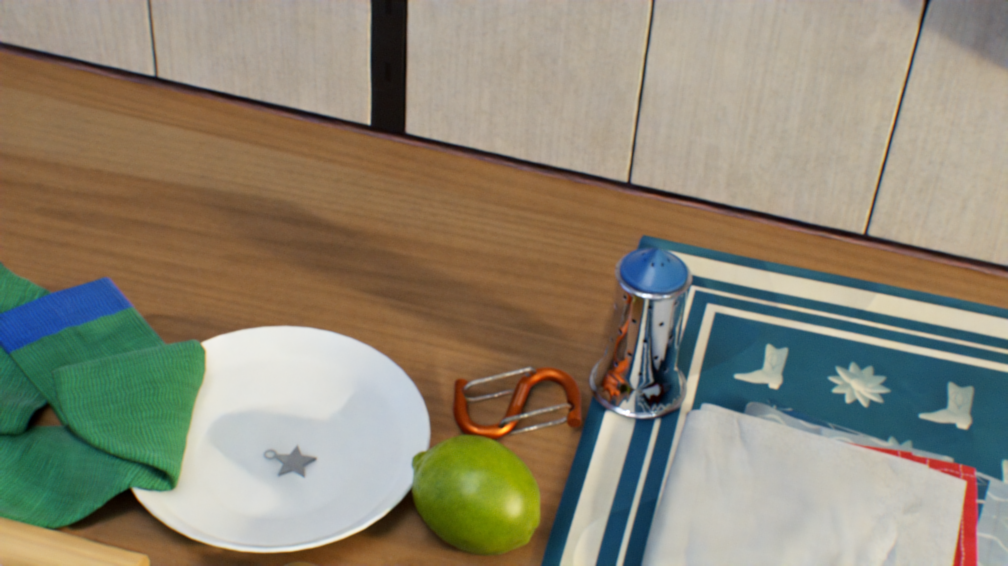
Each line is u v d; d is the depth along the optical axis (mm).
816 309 1016
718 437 908
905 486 893
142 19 1116
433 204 1072
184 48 1122
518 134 1090
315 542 835
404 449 898
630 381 931
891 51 976
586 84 1049
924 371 982
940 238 1050
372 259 1030
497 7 1031
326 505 878
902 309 1020
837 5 966
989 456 936
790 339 995
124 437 867
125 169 1080
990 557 877
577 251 1046
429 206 1070
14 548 825
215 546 861
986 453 938
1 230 1030
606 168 1087
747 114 1031
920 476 900
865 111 1006
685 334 993
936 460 917
